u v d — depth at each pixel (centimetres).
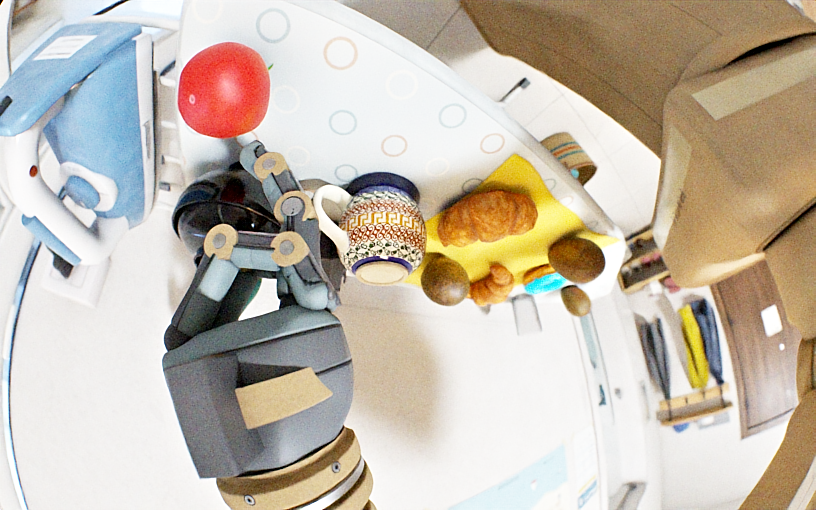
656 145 24.1
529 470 54.1
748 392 90.4
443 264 36.3
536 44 38.6
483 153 22.9
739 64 7.6
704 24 9.0
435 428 46.3
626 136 108.8
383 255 21.5
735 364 108.9
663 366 160.0
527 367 71.0
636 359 153.1
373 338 47.8
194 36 10.3
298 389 6.9
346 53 14.1
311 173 23.8
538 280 45.5
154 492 16.6
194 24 9.6
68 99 5.5
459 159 23.6
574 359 91.3
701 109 10.8
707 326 133.3
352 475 7.2
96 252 13.9
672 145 15.6
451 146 22.1
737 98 8.2
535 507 49.4
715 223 13.2
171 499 17.7
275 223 18.7
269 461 5.8
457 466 44.7
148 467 18.0
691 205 16.3
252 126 13.2
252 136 18.9
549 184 26.9
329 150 21.5
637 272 199.0
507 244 38.7
